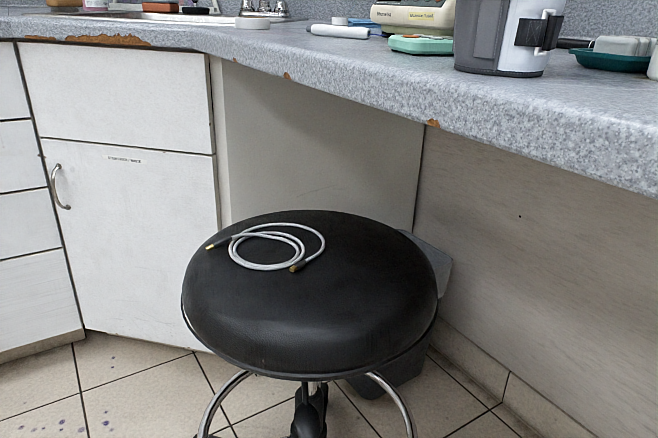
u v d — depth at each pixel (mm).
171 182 1012
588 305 971
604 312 944
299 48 542
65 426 1113
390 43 540
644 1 756
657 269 842
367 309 567
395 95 404
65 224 1129
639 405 921
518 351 1156
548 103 290
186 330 1186
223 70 906
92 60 933
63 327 1237
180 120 945
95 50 923
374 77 423
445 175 1248
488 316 1218
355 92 453
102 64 932
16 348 1294
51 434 1092
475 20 369
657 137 239
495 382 1233
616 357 942
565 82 360
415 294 605
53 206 1131
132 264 1134
